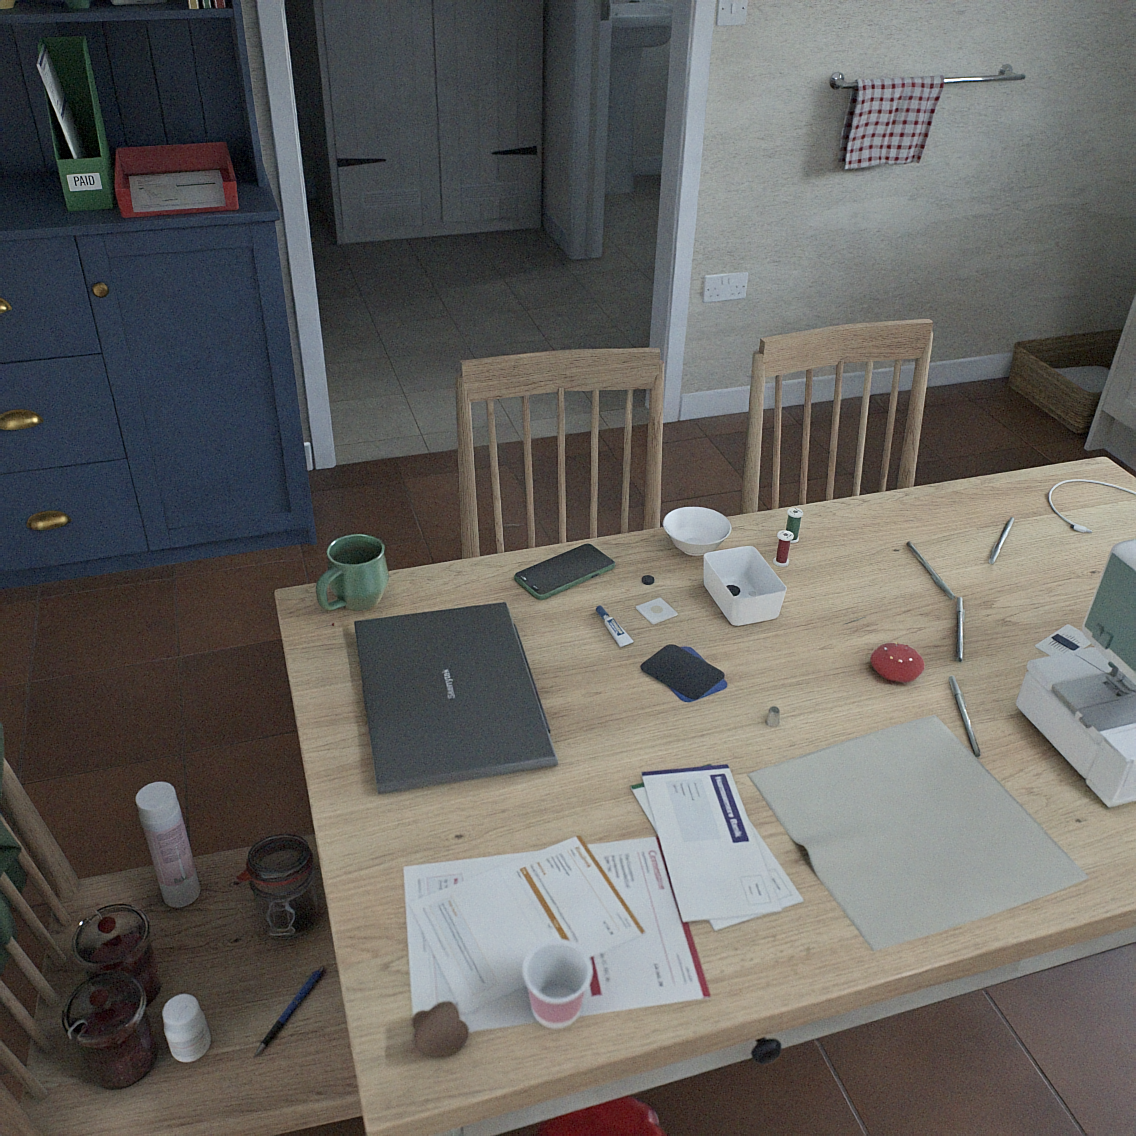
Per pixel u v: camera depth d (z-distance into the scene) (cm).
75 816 225.8
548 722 144.0
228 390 272.6
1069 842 129.9
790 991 113.0
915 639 159.8
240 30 248.5
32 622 275.8
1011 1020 193.8
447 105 477.4
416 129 479.1
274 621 278.6
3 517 272.3
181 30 261.0
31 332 250.0
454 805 132.1
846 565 174.5
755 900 121.5
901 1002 126.2
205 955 148.4
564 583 167.1
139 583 290.2
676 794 133.8
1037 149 355.3
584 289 462.1
